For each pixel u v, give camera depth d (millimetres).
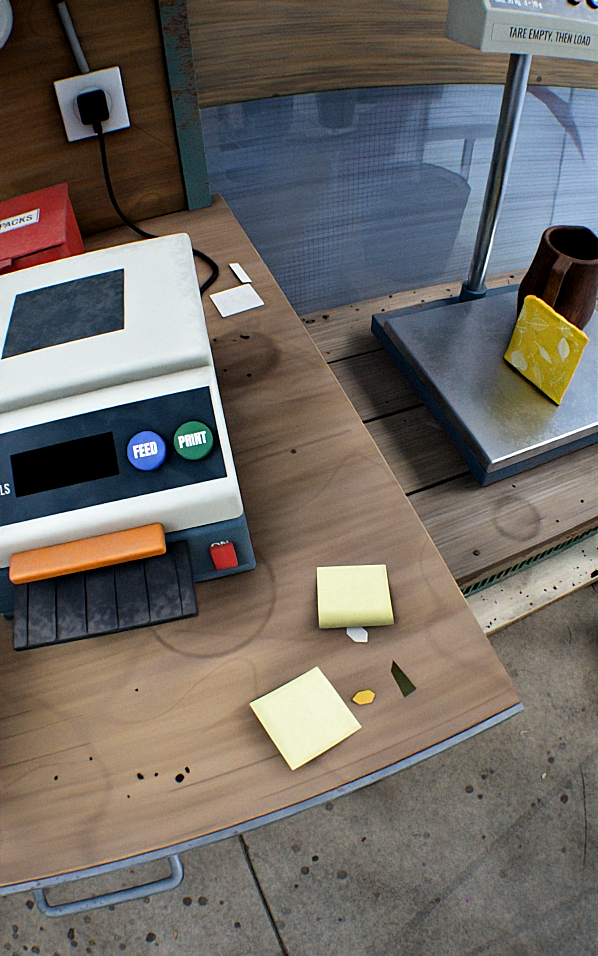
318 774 317
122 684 350
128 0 480
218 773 317
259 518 431
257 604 388
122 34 511
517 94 639
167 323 346
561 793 1041
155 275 382
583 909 880
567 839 978
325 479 452
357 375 923
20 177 600
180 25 525
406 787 1070
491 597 1167
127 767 317
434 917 900
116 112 581
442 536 738
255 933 886
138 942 860
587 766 1072
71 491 298
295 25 627
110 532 311
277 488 447
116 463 303
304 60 675
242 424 489
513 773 1076
